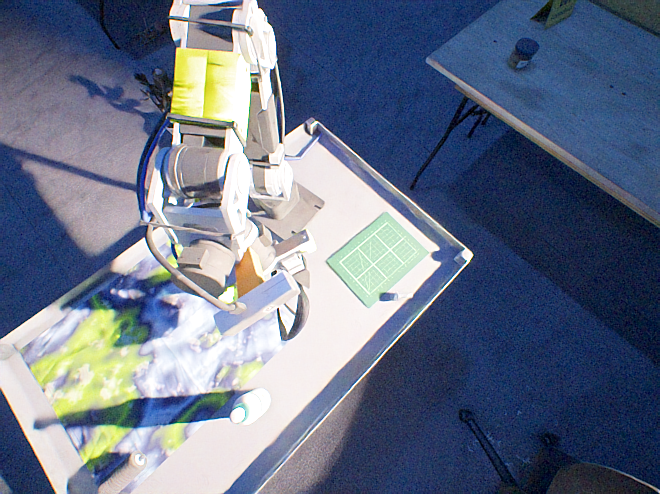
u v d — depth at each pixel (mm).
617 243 1614
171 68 2016
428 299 584
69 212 1626
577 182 1748
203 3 300
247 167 317
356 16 2234
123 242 1570
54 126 1828
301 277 442
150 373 530
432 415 1309
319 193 666
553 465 879
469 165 1779
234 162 287
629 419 1318
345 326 565
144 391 520
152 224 280
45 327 556
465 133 1863
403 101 1948
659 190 841
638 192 837
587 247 1603
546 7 1069
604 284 1532
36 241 1564
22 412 495
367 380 1354
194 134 298
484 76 987
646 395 1353
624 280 1542
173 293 581
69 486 469
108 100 1908
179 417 507
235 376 530
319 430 1281
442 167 1771
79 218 1615
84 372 529
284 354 545
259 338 554
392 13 2253
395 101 1947
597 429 1302
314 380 531
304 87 1977
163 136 1816
